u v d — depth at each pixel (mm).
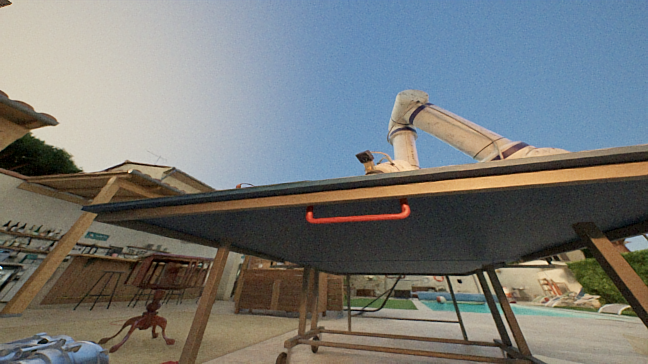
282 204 473
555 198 473
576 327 3086
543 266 1280
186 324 2497
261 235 887
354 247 1087
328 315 3697
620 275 449
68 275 3828
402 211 432
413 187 411
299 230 794
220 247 770
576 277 9449
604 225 645
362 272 2657
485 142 786
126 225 693
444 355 1026
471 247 1011
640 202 482
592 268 8515
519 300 12783
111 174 4141
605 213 551
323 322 2918
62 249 3184
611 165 340
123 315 3061
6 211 4796
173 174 8586
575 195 456
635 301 426
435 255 1262
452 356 1017
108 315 3025
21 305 2763
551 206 517
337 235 852
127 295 4592
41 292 3622
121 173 4057
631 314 5613
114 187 3923
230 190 505
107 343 1628
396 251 1167
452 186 391
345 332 1501
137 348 1523
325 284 3759
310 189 462
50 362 636
